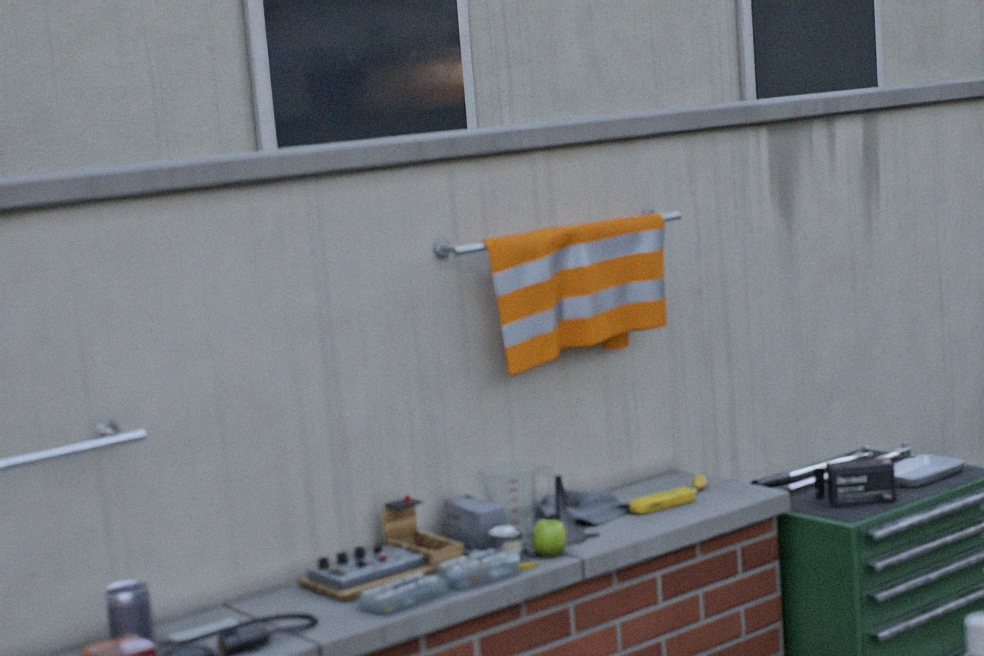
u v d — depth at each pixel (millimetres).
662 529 3598
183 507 3259
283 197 3356
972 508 4004
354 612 3197
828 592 3803
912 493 3946
